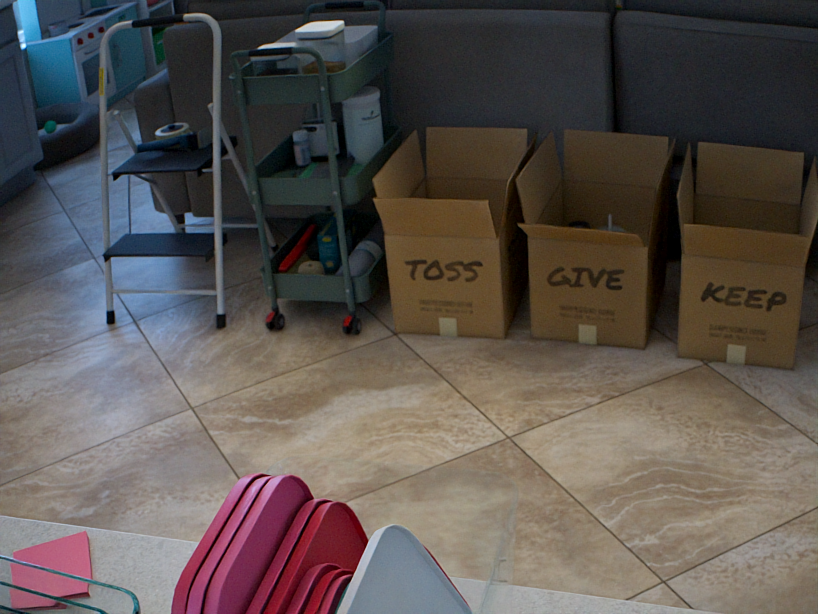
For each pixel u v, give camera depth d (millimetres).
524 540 2352
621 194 3019
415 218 2715
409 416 2711
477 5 2891
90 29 4624
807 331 2965
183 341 3061
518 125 3029
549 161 2910
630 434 2621
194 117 3214
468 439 2629
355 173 2841
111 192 4037
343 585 753
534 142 2920
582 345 2930
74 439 2725
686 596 2209
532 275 2829
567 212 3103
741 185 2895
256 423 2724
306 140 3005
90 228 3775
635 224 3075
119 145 4490
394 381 2834
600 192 3032
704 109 2929
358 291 2961
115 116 2905
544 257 2783
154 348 3044
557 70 2880
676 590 2223
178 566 949
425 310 2946
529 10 2824
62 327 3196
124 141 4525
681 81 2872
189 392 2853
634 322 2850
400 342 2980
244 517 729
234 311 3175
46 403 2869
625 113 3013
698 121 2967
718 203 2943
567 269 2791
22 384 2958
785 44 2697
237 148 3268
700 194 2937
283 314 3139
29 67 4682
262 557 732
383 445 2626
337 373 2877
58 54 4568
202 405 2801
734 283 2678
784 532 2341
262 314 3148
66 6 4762
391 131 3037
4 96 3775
